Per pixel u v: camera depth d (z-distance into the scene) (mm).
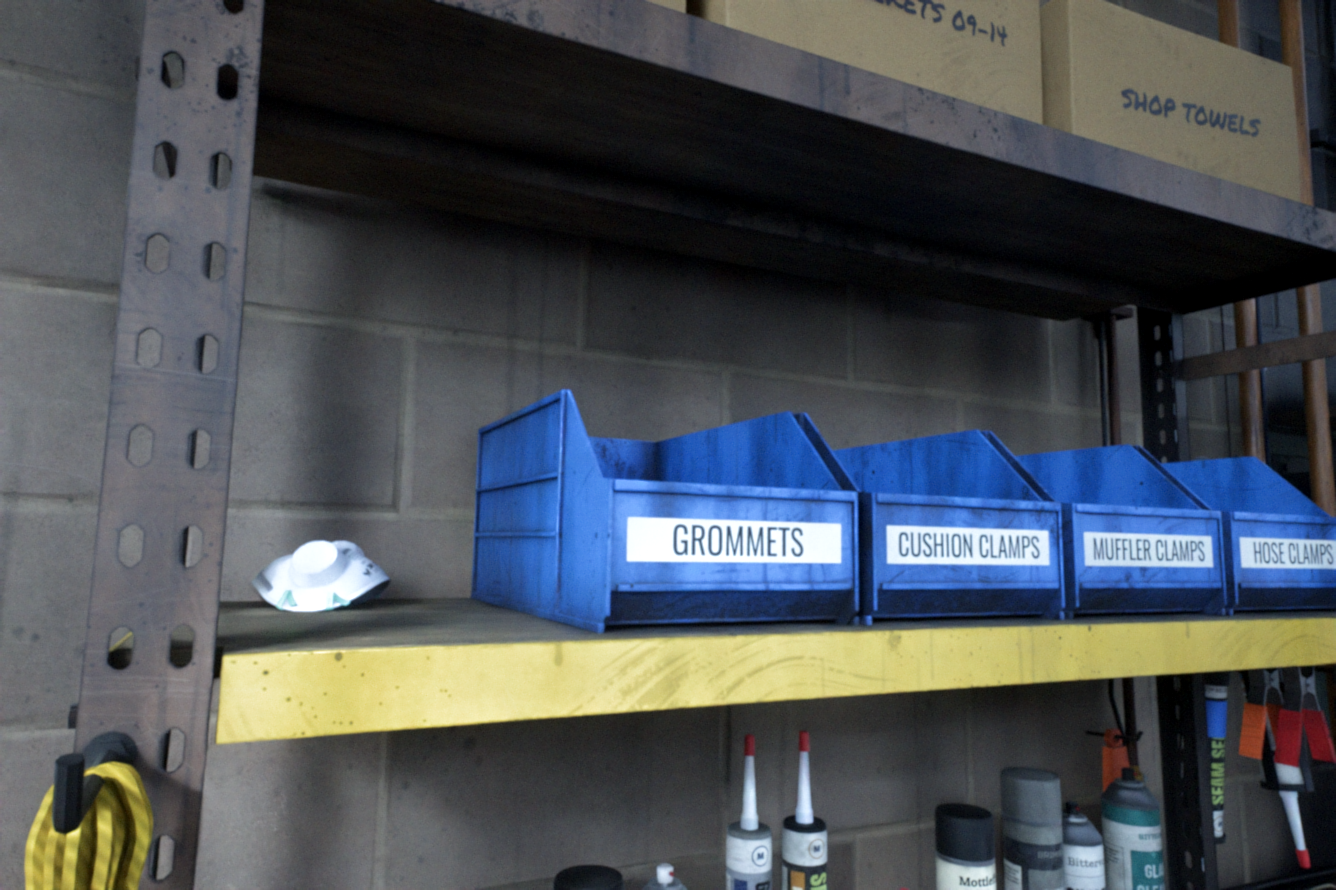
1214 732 1181
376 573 764
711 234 1007
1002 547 737
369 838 888
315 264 921
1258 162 993
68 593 799
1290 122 1025
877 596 682
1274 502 1031
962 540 718
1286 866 1522
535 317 1022
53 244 822
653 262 1100
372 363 936
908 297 1281
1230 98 984
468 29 615
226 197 471
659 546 597
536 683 522
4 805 765
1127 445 959
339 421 915
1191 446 1531
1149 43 938
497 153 796
